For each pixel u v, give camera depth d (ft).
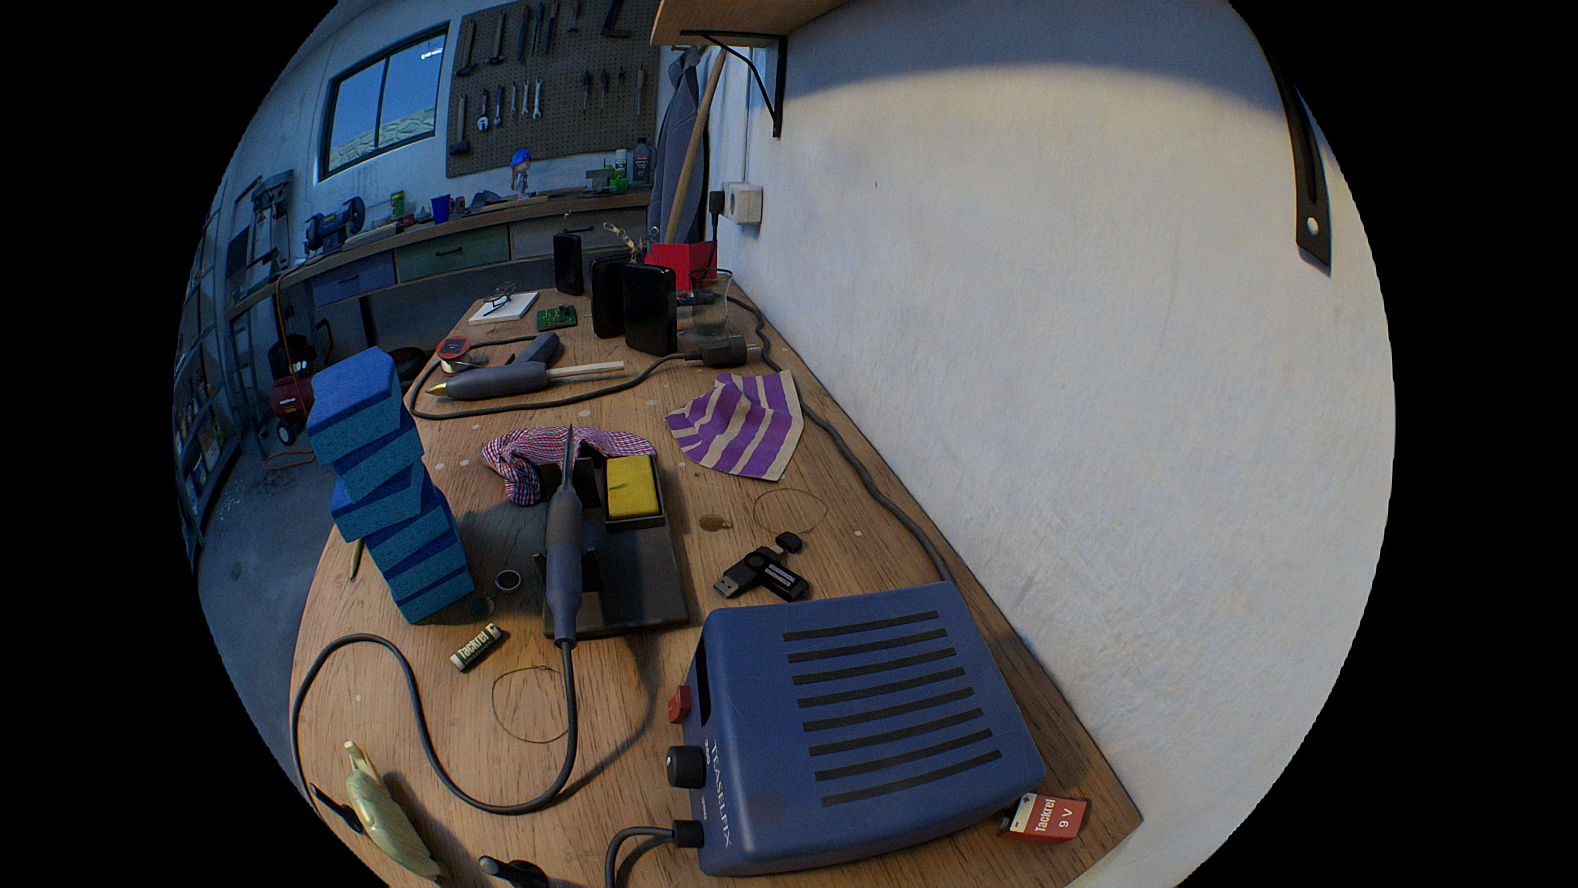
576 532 0.907
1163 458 0.605
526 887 0.357
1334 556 0.230
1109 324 0.693
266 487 3.888
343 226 4.438
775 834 0.381
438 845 0.360
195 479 2.343
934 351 1.236
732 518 1.249
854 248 1.580
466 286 6.577
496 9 4.180
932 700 0.542
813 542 1.190
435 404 1.633
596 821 0.540
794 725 0.514
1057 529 0.860
